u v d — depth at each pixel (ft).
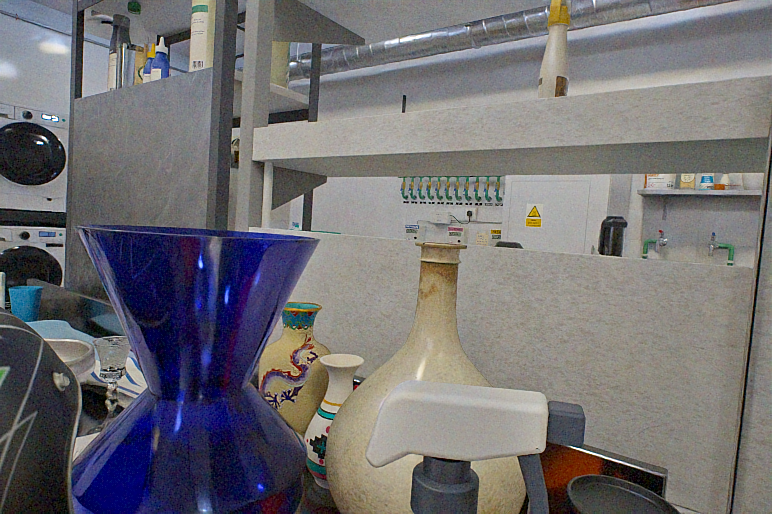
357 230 14.537
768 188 1.420
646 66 9.982
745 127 1.626
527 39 11.440
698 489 1.714
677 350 1.748
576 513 1.392
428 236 13.054
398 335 2.466
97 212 4.356
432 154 2.404
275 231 3.003
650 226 9.942
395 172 3.272
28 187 12.915
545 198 9.190
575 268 1.953
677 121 1.741
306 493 1.850
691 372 1.723
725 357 1.664
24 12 14.329
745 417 1.449
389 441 0.719
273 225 3.993
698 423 1.712
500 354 2.144
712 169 2.290
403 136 2.437
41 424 0.979
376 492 1.327
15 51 14.239
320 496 1.836
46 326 3.854
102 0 4.289
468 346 2.236
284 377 2.026
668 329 1.764
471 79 12.297
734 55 9.118
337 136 2.696
